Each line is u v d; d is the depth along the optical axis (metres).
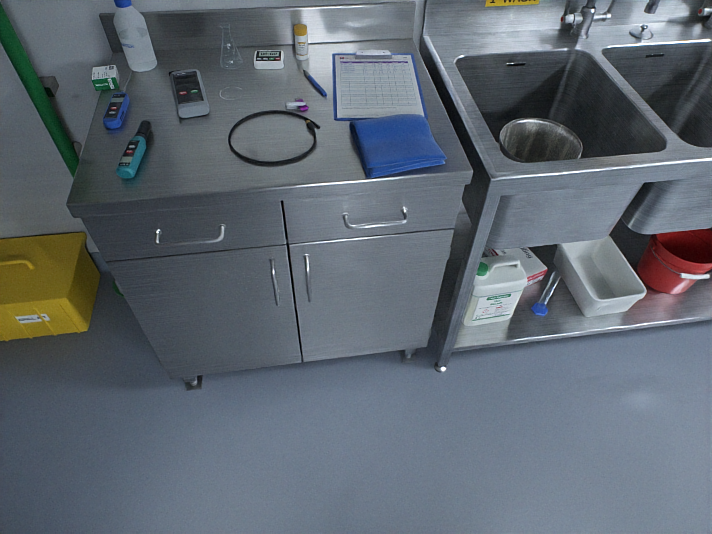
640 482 1.572
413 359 1.821
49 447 1.596
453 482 1.556
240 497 1.514
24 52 1.304
